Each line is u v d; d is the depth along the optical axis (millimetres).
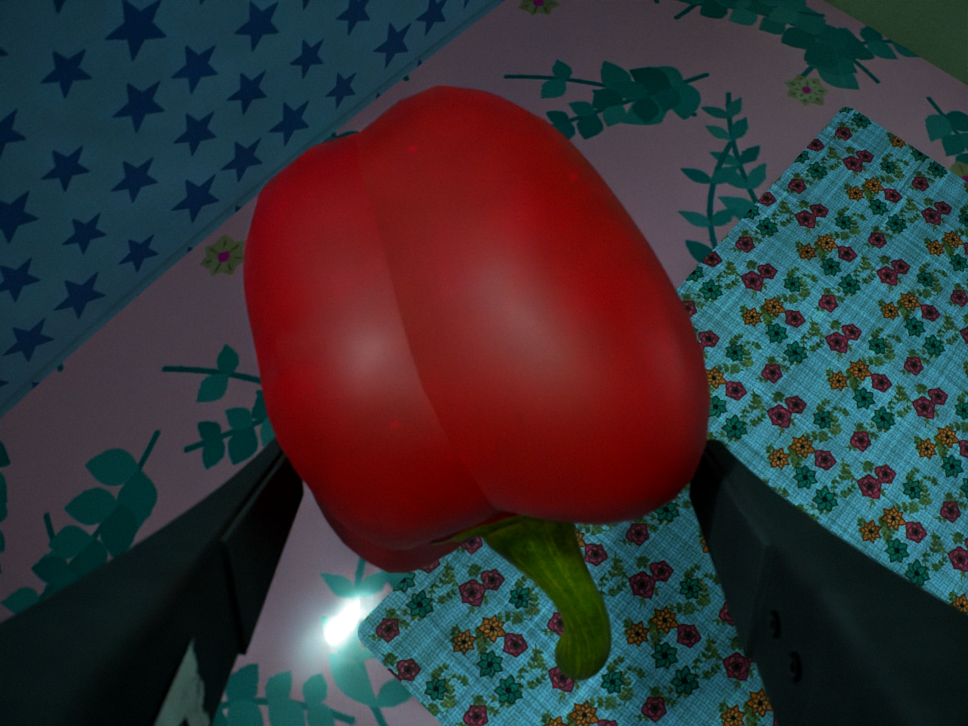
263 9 399
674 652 363
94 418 433
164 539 94
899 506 386
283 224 117
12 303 392
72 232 395
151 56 364
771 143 491
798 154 486
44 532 405
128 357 448
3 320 394
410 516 108
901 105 501
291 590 387
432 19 511
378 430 103
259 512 110
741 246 456
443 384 102
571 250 101
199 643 88
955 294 436
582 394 96
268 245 118
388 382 104
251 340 449
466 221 106
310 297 110
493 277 101
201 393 436
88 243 409
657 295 103
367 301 108
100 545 401
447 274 104
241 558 101
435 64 534
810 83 512
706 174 482
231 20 387
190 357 446
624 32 539
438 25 520
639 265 104
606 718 352
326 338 107
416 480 105
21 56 310
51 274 402
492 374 99
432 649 370
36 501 413
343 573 389
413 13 493
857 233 457
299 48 438
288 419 110
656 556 383
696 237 463
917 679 65
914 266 445
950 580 368
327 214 115
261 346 117
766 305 439
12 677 65
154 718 75
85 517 408
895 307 434
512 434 99
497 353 98
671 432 98
